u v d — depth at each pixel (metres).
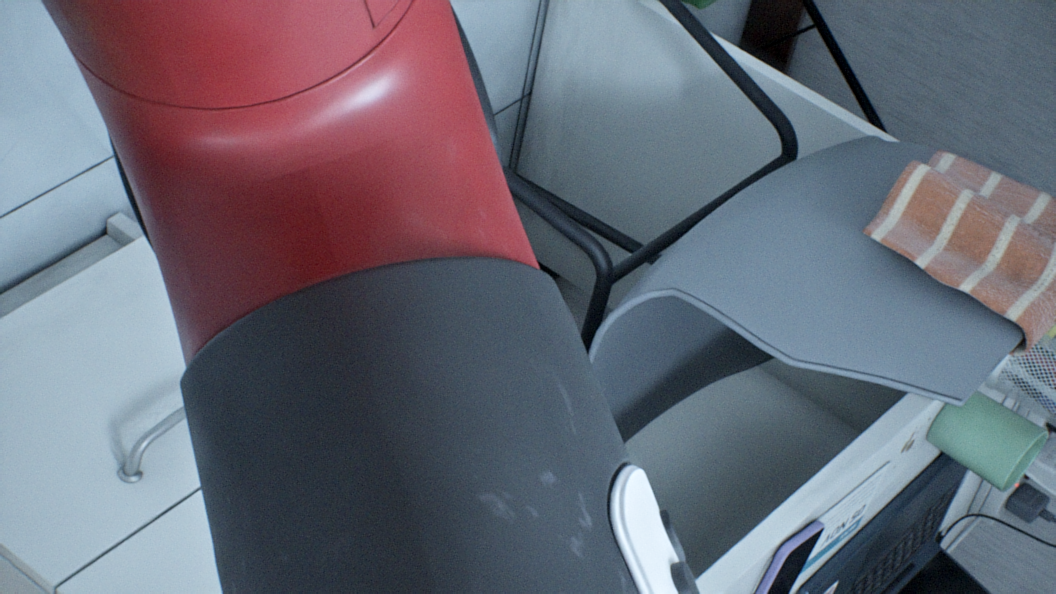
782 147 2.291
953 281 1.926
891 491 2.133
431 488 0.405
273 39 0.434
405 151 0.464
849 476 1.954
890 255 2.006
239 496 0.426
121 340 1.993
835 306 1.953
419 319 0.430
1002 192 2.069
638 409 2.326
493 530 0.401
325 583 0.402
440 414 0.416
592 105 2.638
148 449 1.902
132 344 1.991
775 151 2.475
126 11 0.420
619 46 2.551
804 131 2.428
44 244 2.088
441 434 0.413
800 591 2.059
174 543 1.831
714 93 2.489
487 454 0.411
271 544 0.414
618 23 2.531
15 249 2.056
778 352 1.921
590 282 2.827
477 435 0.414
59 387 1.941
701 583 1.841
